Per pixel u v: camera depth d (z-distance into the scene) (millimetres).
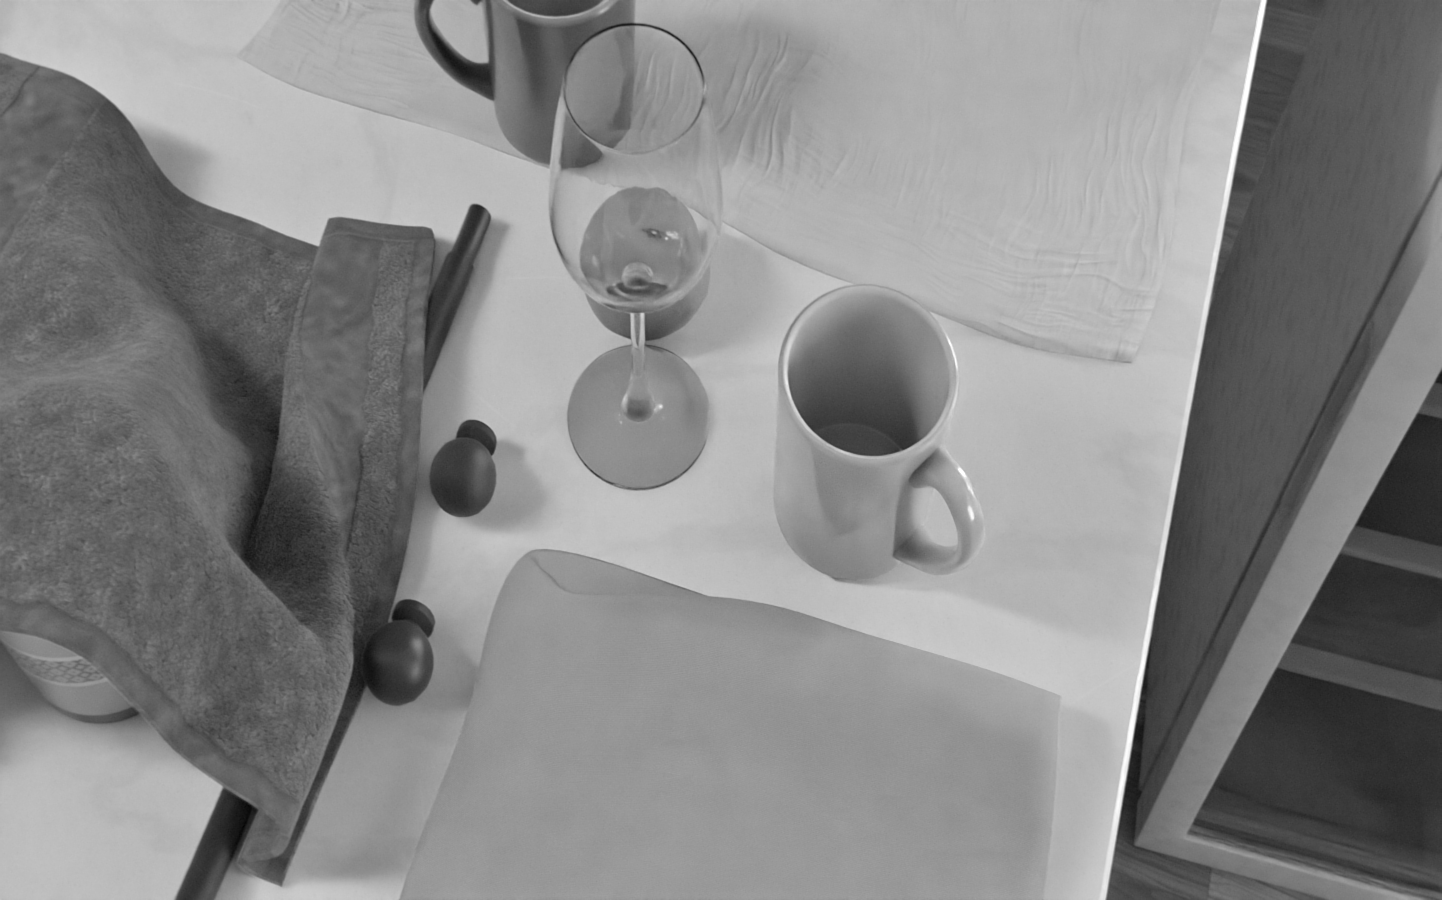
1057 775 868
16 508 782
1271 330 1568
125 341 898
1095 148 1038
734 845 840
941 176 1027
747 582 908
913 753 849
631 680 863
